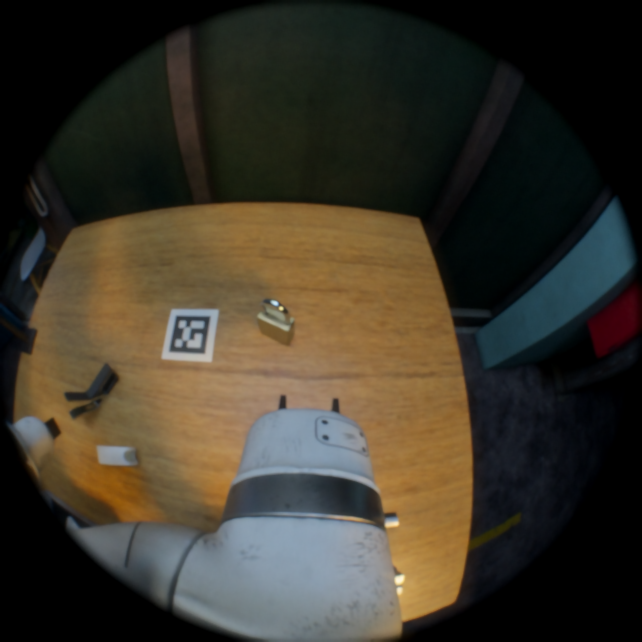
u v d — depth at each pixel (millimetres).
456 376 350
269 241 427
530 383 1255
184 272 383
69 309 323
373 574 50
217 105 360
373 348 358
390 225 481
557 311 729
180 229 426
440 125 407
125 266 378
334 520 69
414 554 222
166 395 294
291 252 420
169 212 448
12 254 1279
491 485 955
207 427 285
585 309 565
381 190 612
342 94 365
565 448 1031
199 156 435
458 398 334
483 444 1068
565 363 1266
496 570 638
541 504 845
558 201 506
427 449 298
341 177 576
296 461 104
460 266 912
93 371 286
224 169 525
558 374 1285
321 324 366
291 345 347
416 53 243
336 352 349
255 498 77
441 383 343
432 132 430
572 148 290
